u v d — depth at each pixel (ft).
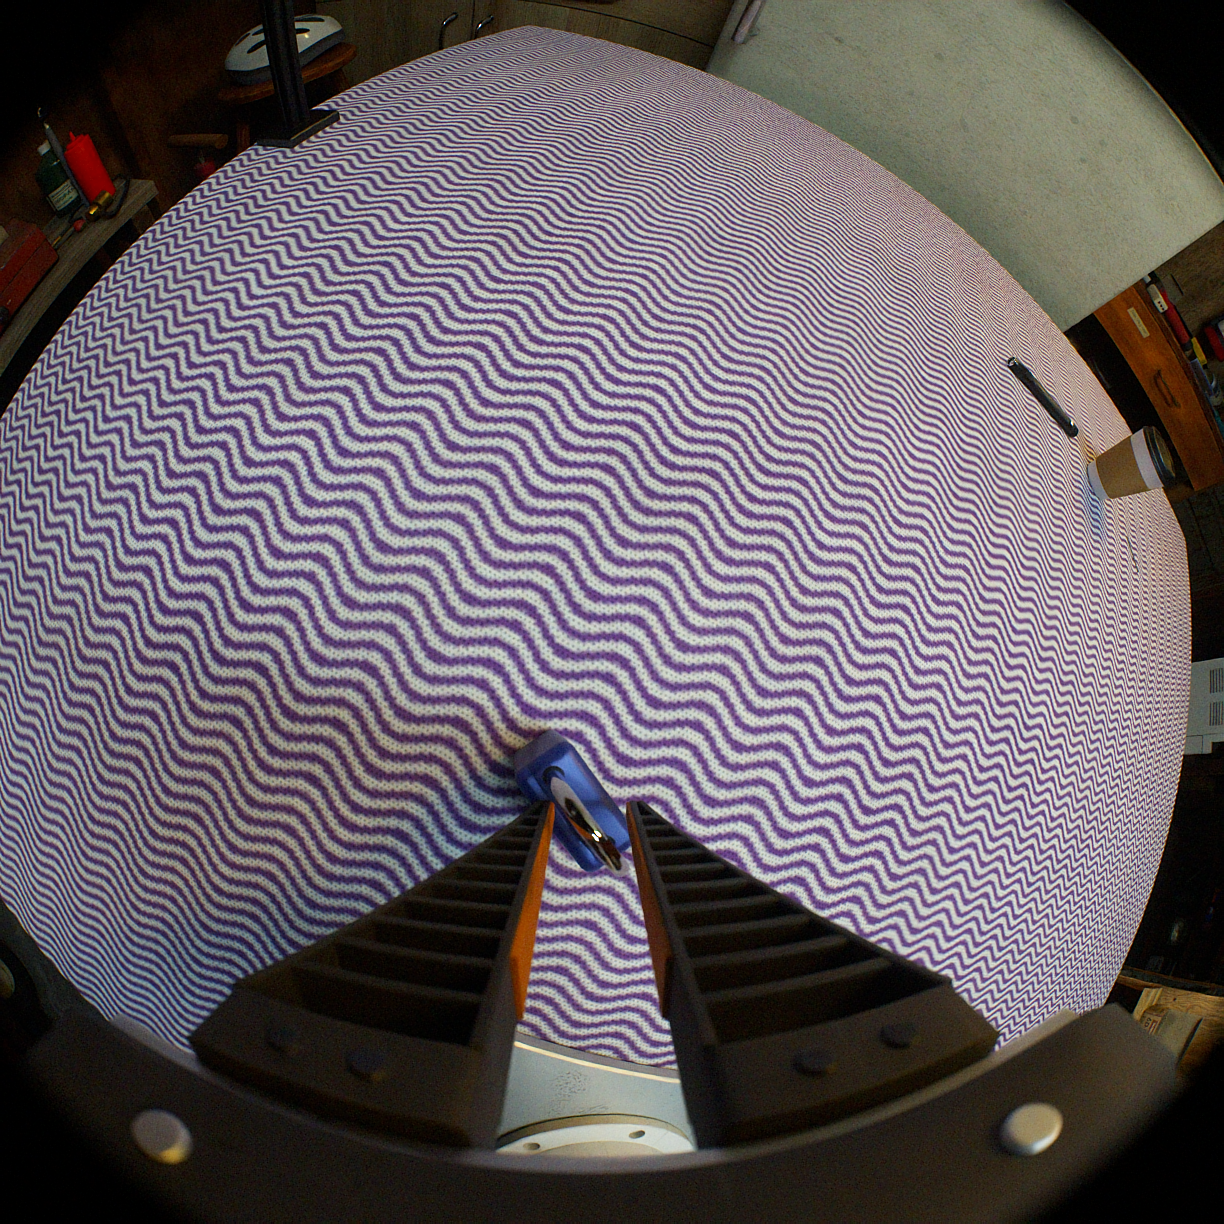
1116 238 0.879
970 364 1.051
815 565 0.801
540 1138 0.465
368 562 0.660
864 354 0.937
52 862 0.410
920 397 0.955
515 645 0.683
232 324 0.668
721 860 0.307
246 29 1.069
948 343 1.043
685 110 1.066
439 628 0.666
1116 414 1.406
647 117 1.011
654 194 0.916
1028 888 0.807
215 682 0.580
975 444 0.977
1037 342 1.248
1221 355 1.306
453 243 0.784
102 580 0.548
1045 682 0.906
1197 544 3.083
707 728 0.715
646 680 0.710
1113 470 1.015
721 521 0.778
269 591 0.622
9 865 0.354
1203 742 2.352
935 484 0.908
